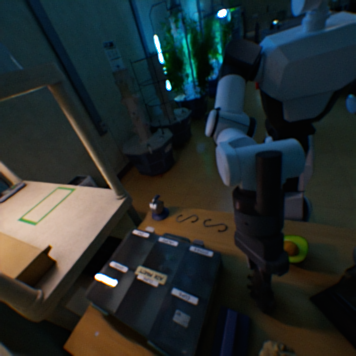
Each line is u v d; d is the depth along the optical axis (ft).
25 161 5.673
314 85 1.832
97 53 7.819
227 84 1.853
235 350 1.160
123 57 9.191
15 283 1.359
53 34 6.112
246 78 1.993
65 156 6.789
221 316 1.311
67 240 1.993
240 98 1.812
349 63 1.674
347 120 8.149
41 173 6.089
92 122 7.762
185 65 10.457
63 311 1.693
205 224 2.032
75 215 2.317
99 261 3.310
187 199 6.905
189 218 2.162
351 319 1.053
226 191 6.682
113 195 2.442
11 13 5.253
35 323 2.970
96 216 2.188
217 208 6.164
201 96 11.929
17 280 1.404
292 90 1.888
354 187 5.397
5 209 2.955
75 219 2.251
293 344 1.144
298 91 1.888
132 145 8.247
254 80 2.092
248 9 28.911
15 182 3.590
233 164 0.936
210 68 11.691
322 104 1.985
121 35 9.005
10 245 1.848
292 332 1.185
